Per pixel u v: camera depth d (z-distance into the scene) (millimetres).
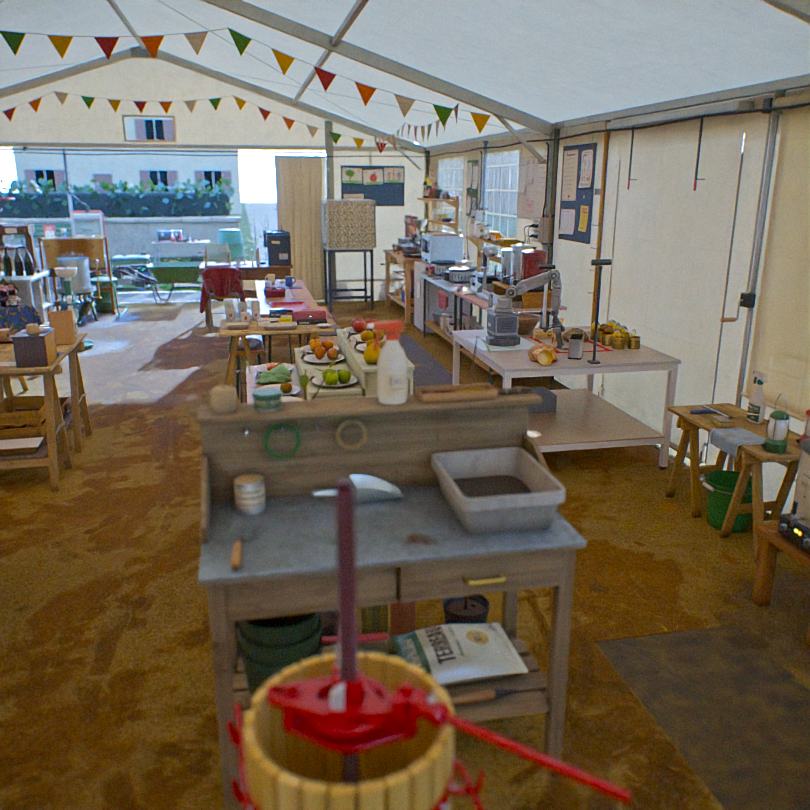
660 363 4696
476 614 2963
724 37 3640
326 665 1666
